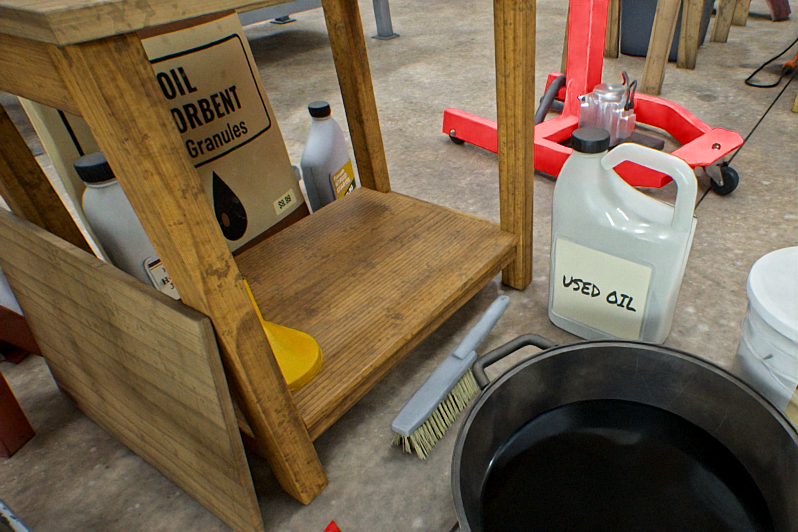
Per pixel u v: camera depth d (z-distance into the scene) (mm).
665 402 719
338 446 708
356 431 726
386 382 794
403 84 1864
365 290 773
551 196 1222
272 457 598
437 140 1482
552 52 2136
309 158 1026
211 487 596
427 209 951
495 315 794
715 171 1185
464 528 505
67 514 641
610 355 705
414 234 887
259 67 2058
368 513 634
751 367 661
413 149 1439
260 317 607
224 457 536
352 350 678
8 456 702
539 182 1277
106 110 336
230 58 810
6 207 1235
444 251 847
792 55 2038
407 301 752
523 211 854
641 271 715
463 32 2417
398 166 1360
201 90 774
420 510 636
